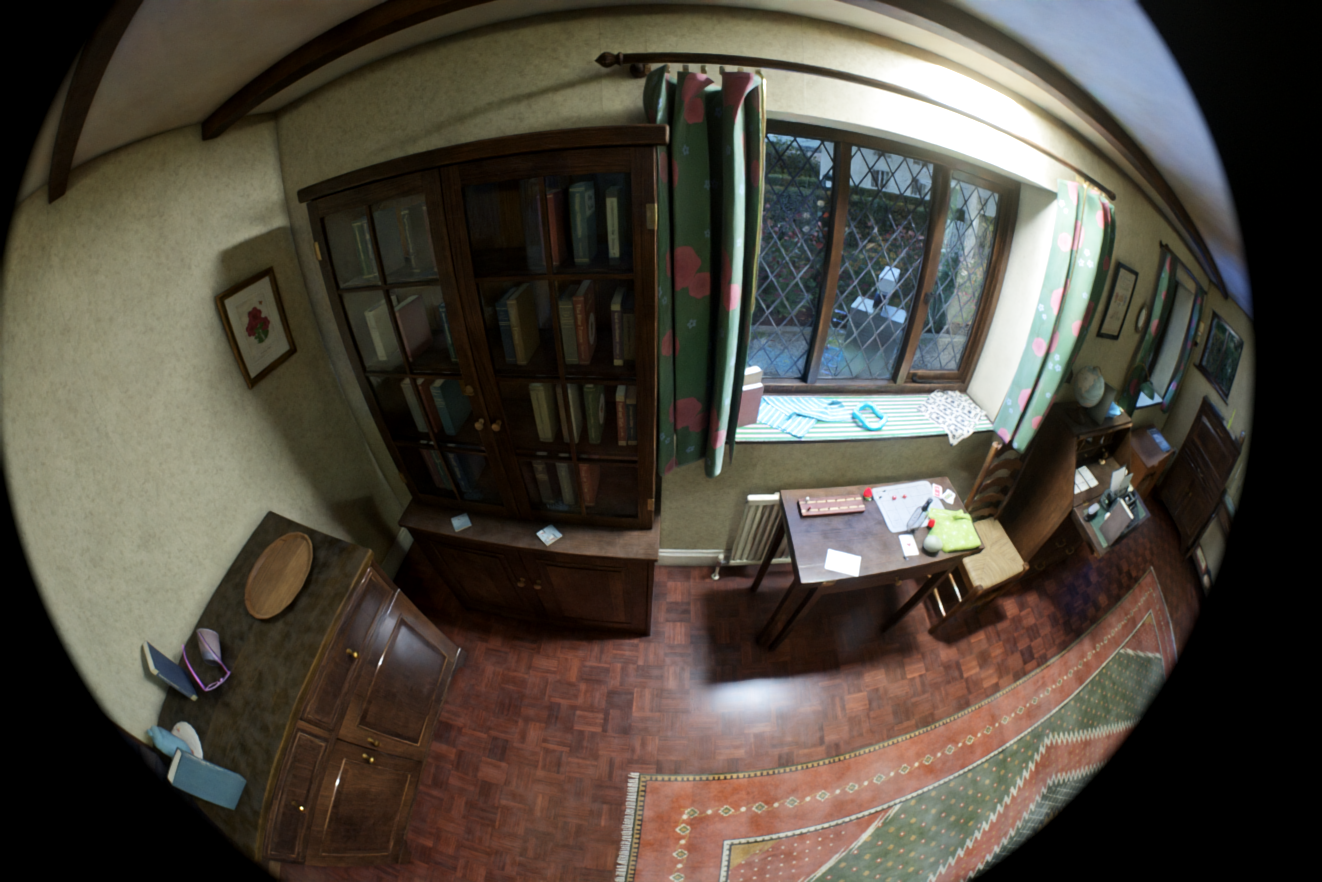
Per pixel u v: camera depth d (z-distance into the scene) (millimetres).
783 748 934
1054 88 341
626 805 779
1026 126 646
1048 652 738
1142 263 647
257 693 405
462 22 701
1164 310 595
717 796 783
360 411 1530
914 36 580
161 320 568
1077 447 1032
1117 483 715
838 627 1399
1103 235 574
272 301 1044
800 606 1134
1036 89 481
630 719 1140
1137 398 911
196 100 393
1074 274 713
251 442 951
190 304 683
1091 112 308
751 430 1366
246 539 845
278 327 1089
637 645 1458
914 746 726
